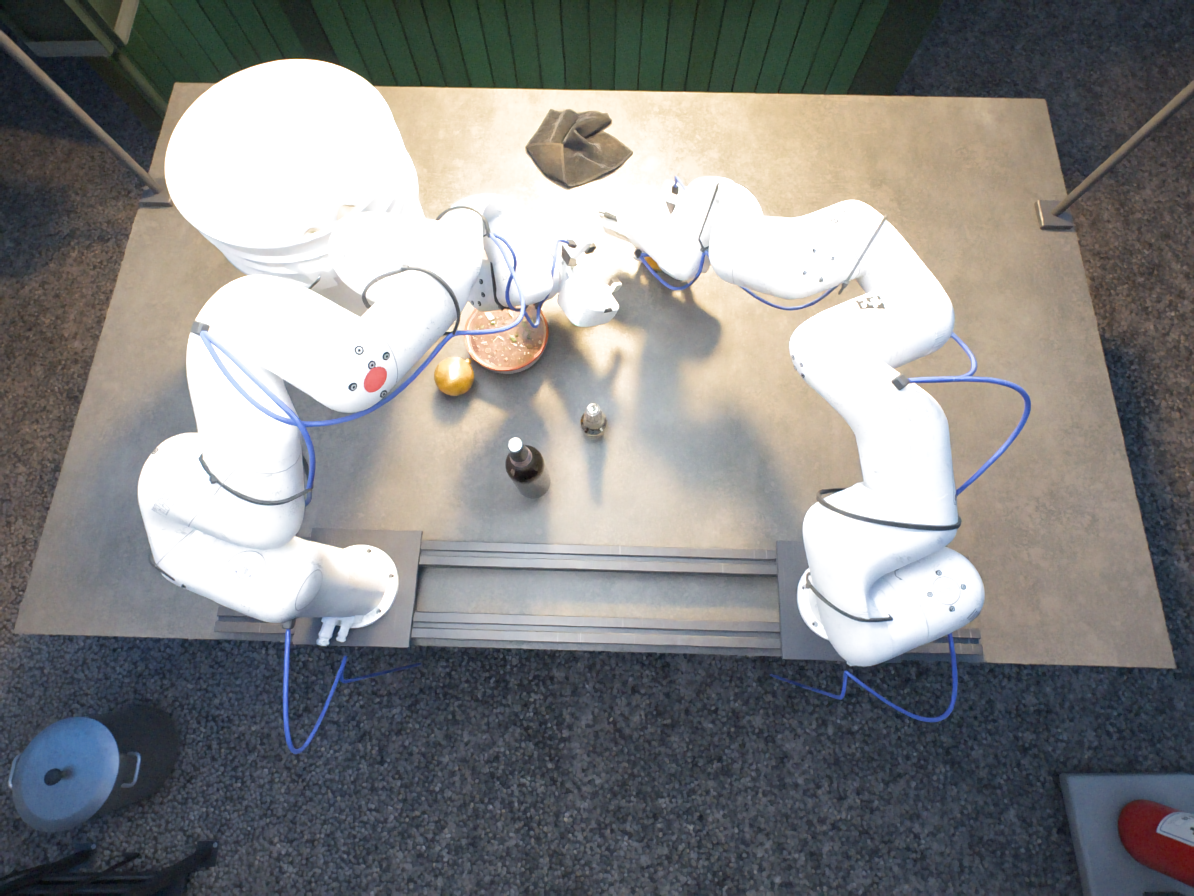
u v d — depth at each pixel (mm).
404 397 1091
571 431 1071
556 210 1205
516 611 983
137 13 1681
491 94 1289
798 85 1939
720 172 1229
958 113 1269
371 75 1881
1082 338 1119
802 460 1054
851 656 654
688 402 1086
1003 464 1050
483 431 1072
